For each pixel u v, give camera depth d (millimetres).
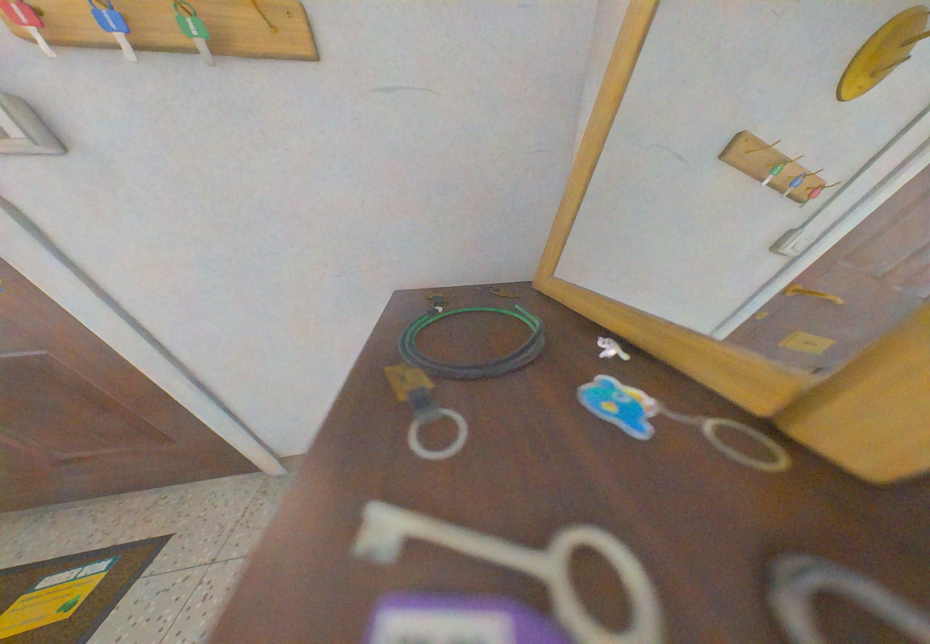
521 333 231
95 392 506
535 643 58
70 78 268
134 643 445
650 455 107
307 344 514
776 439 113
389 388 158
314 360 541
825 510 85
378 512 85
